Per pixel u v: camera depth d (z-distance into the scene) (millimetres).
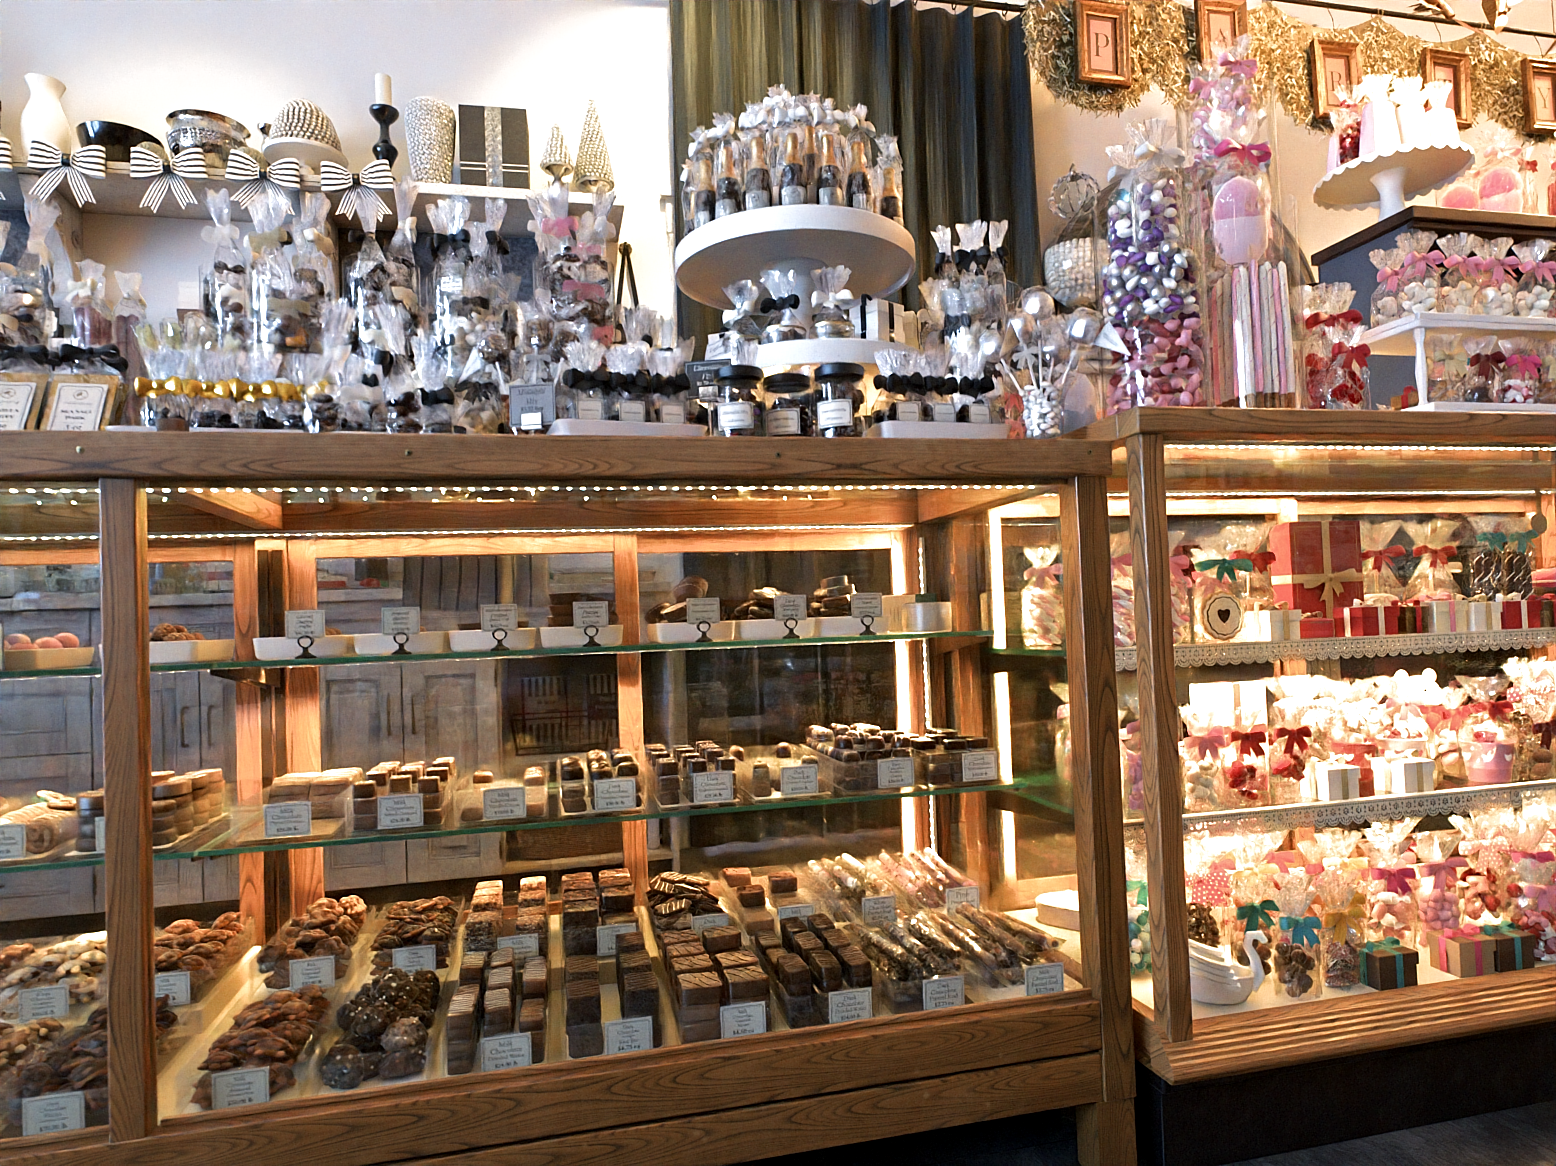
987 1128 1427
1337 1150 1335
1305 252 4015
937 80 3497
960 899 1570
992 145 3539
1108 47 2849
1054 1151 1359
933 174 3502
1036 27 2822
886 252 1574
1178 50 2949
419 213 3055
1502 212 2552
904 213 3463
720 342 1609
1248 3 3998
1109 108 2884
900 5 3459
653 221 3380
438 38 3234
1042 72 2823
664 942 1392
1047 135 3755
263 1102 1079
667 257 3386
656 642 1582
